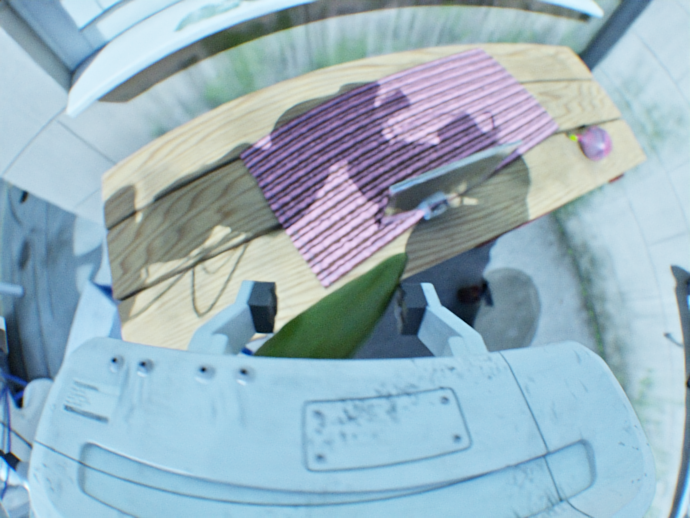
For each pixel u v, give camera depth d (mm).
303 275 372
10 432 156
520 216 391
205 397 64
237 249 378
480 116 419
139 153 409
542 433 56
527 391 68
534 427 58
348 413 65
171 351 75
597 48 464
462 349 91
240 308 104
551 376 71
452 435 59
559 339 1069
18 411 203
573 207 1042
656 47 308
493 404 66
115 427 50
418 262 376
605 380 65
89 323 517
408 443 58
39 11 104
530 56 468
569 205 1063
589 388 65
